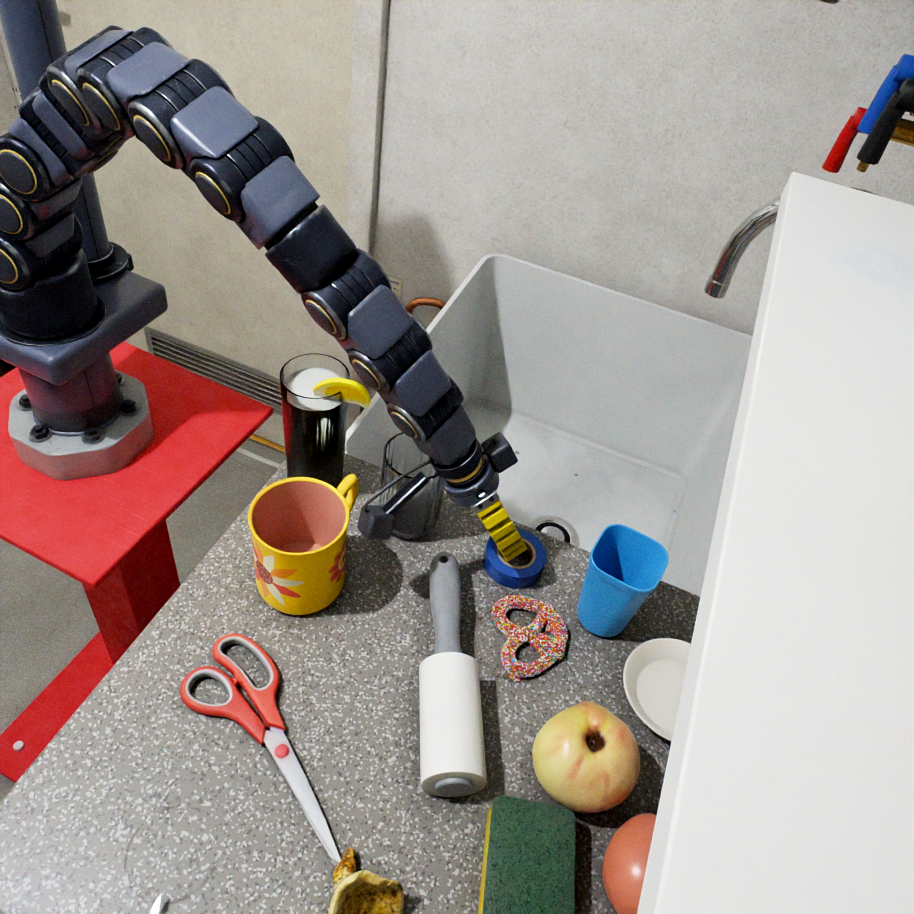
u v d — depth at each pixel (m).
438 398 0.593
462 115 1.185
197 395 1.042
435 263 1.378
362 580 0.736
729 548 0.252
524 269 1.275
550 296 1.285
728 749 0.201
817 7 0.925
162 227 1.731
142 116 0.498
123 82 0.503
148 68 0.508
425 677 0.630
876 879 0.183
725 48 0.990
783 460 0.286
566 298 1.276
